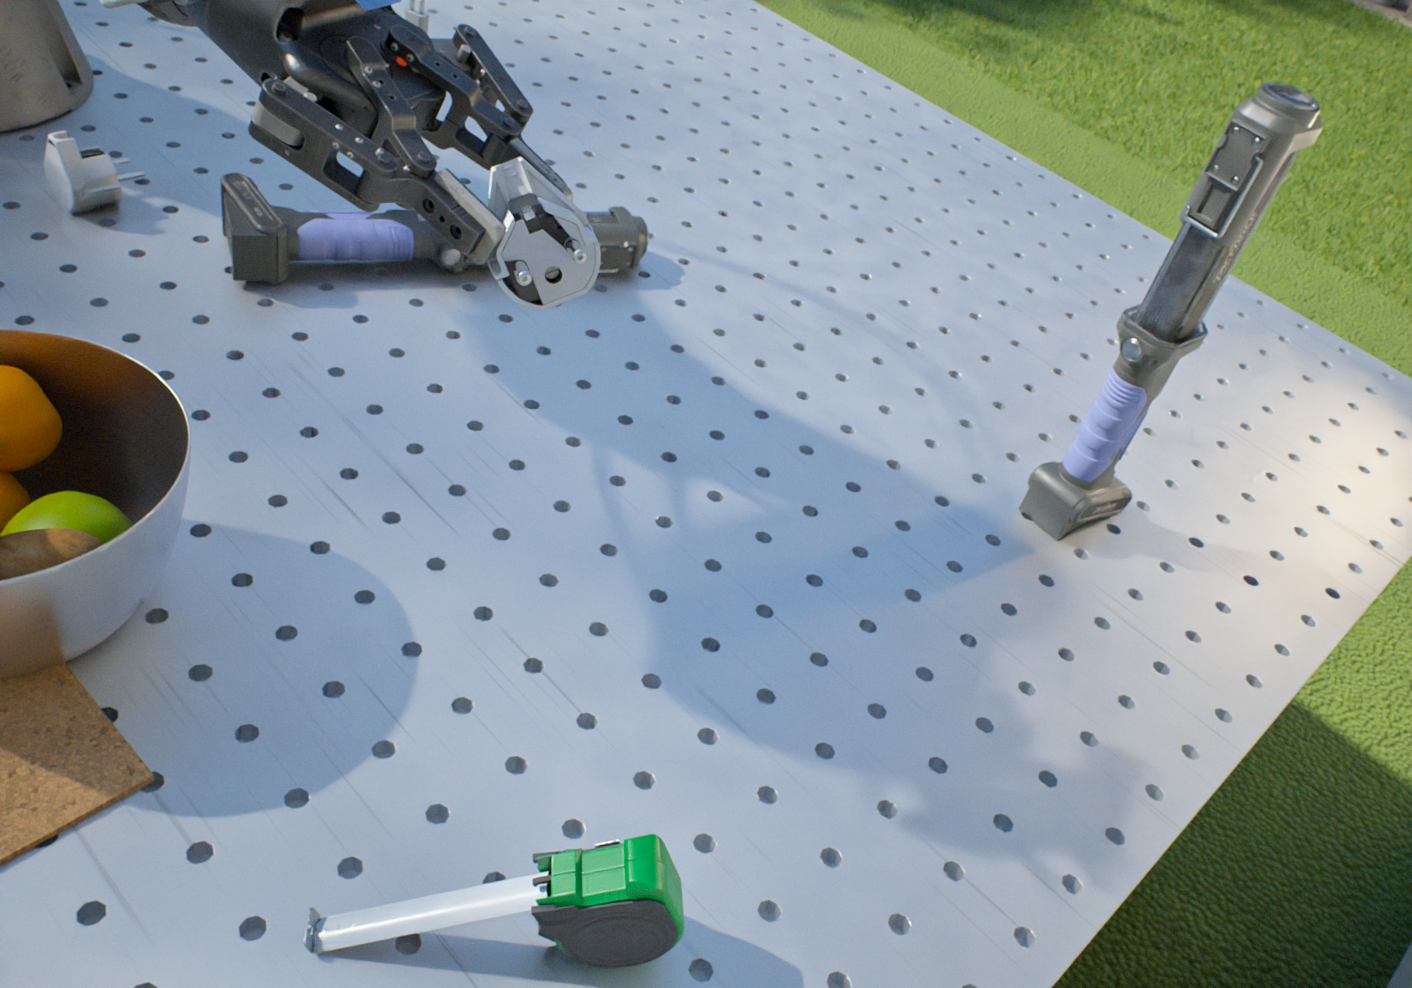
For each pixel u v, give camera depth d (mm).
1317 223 3800
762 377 984
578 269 513
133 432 690
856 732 723
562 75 1344
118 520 638
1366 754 2020
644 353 972
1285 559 956
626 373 946
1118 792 733
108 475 705
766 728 710
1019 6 4833
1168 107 4330
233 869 573
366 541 750
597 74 1368
